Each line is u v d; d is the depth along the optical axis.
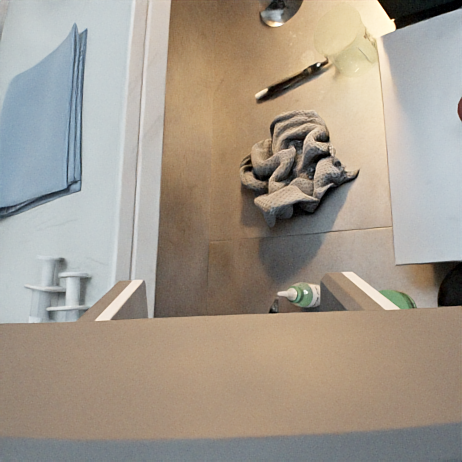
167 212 0.582
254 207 0.597
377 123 0.496
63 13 0.342
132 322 0.053
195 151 0.639
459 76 0.350
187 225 0.612
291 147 0.548
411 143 0.371
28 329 0.052
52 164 0.295
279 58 0.606
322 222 0.524
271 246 0.568
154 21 0.262
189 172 0.624
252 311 0.574
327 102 0.544
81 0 0.324
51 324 0.053
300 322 0.051
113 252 0.226
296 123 0.544
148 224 0.245
